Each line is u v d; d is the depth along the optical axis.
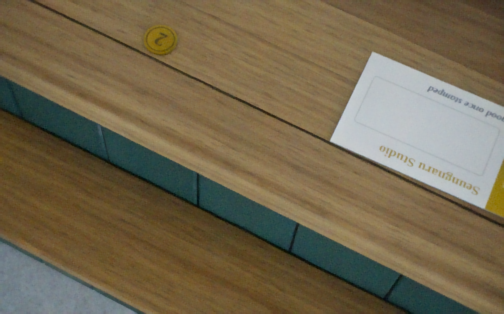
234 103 0.661
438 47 0.690
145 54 0.676
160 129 0.649
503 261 0.622
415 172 0.645
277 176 0.639
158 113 0.654
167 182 0.824
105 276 0.805
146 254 0.815
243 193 0.667
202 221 0.831
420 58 0.685
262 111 0.661
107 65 0.668
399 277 0.754
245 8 0.696
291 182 0.637
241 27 0.688
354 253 0.750
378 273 0.763
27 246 0.814
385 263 0.650
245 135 0.651
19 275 1.536
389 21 0.698
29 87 0.694
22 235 0.816
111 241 0.819
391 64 0.680
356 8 0.701
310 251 0.798
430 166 0.647
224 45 0.681
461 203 0.638
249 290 0.807
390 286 0.777
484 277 0.616
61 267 0.817
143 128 0.652
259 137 0.651
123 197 0.837
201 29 0.686
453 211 0.635
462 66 0.684
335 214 0.629
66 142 0.857
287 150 0.648
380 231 0.626
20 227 0.819
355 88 0.670
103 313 1.517
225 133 0.651
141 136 0.668
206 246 0.821
